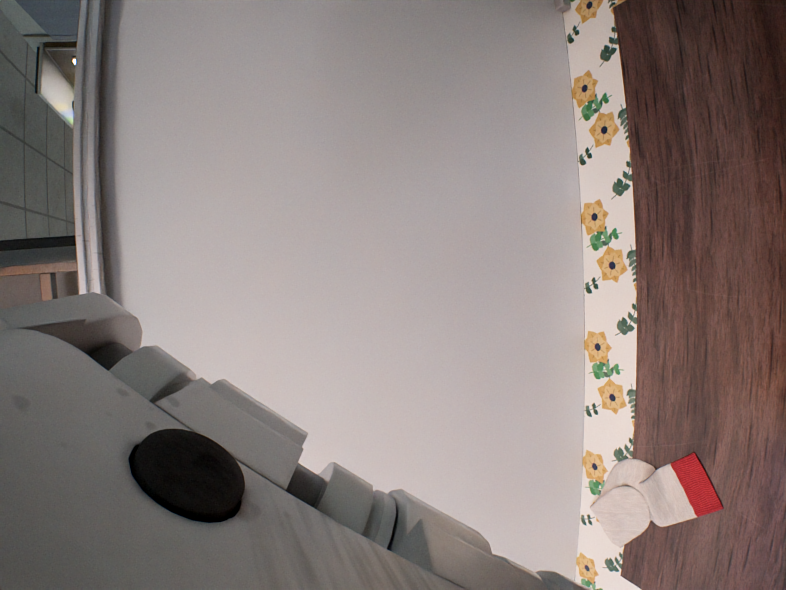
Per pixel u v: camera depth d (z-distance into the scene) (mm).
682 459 470
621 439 562
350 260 466
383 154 477
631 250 532
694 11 403
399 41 479
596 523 605
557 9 574
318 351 456
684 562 461
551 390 595
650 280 508
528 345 573
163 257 390
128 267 377
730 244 409
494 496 562
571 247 600
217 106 403
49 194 3772
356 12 456
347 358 469
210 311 409
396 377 494
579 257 607
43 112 3545
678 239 467
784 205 352
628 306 543
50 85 2217
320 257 453
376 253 478
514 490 576
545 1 571
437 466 522
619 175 537
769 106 351
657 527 503
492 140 537
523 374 572
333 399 464
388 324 488
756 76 357
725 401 422
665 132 466
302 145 440
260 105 420
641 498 524
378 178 476
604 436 590
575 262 604
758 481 383
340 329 465
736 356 409
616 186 543
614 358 569
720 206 415
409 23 483
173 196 391
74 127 334
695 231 446
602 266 578
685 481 465
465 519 544
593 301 598
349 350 470
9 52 2728
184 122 391
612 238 558
